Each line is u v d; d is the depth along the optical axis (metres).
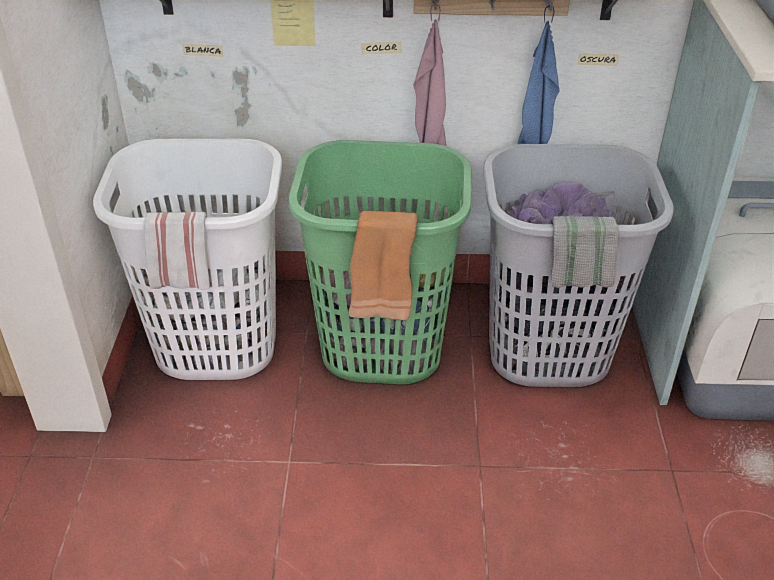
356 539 1.975
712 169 1.924
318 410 2.267
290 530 1.993
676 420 2.244
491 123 2.314
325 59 2.214
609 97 2.259
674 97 2.205
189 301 2.229
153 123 2.340
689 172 2.079
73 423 2.192
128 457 2.150
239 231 2.008
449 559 1.937
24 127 1.703
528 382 2.312
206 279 2.043
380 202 2.478
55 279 1.903
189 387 2.327
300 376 2.360
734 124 1.801
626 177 2.224
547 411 2.266
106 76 2.194
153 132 2.357
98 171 2.150
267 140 2.363
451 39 2.172
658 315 2.308
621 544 1.967
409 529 1.995
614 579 1.901
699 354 2.111
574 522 2.011
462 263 2.606
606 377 2.358
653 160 2.371
